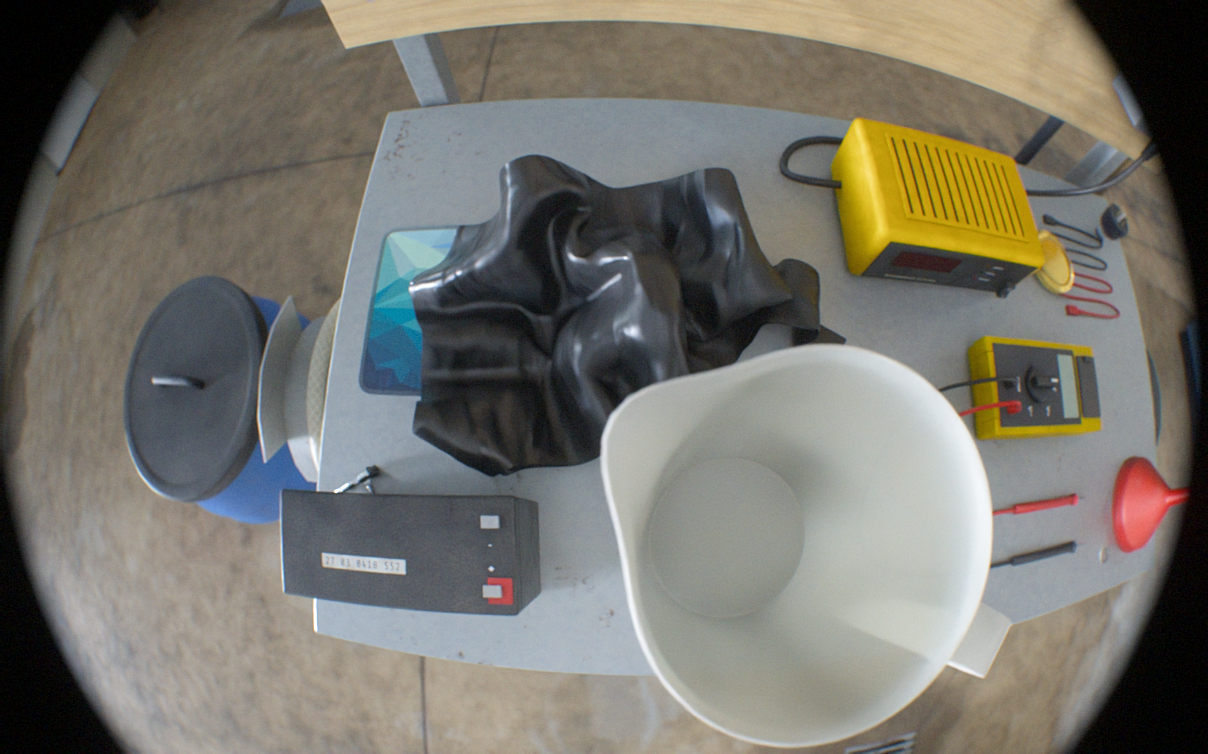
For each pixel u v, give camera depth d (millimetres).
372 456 395
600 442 359
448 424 333
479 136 461
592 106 464
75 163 1695
